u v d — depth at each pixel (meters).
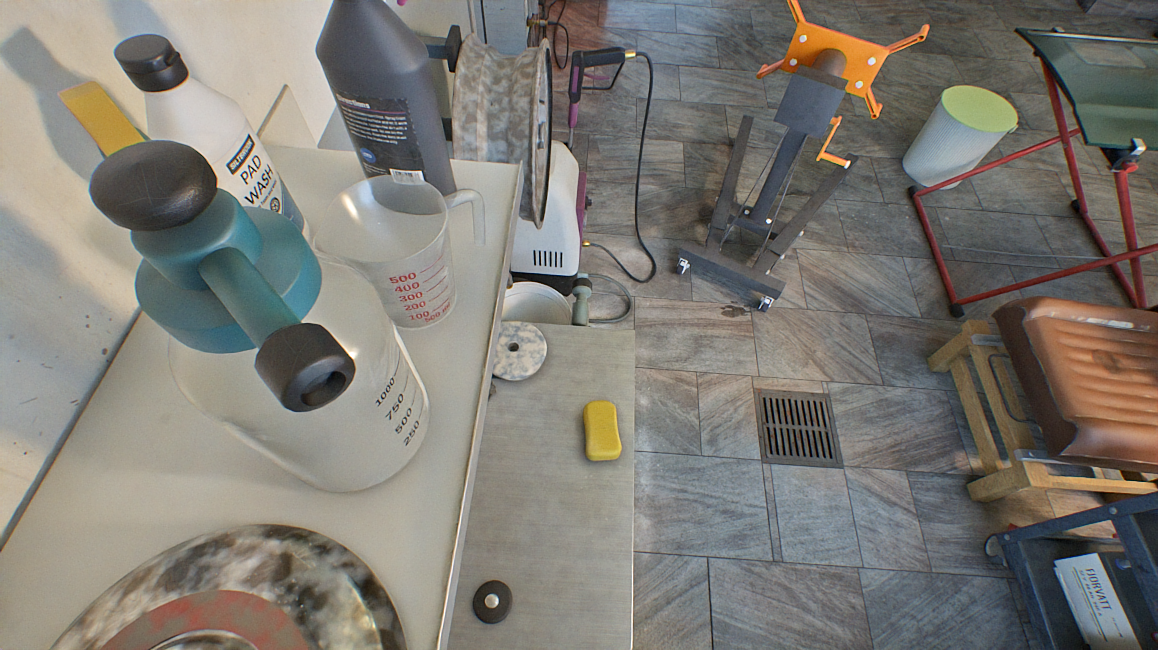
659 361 2.097
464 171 0.578
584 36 3.243
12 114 0.359
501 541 0.894
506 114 1.002
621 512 0.928
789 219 2.531
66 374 0.411
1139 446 1.460
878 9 3.578
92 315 0.429
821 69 1.688
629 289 2.272
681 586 1.681
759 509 1.817
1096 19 3.650
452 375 0.451
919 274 2.393
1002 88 3.173
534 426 1.002
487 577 0.864
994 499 1.875
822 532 1.788
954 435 1.994
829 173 2.711
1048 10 3.682
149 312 0.235
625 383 1.058
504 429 0.996
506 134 1.009
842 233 2.500
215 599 0.326
